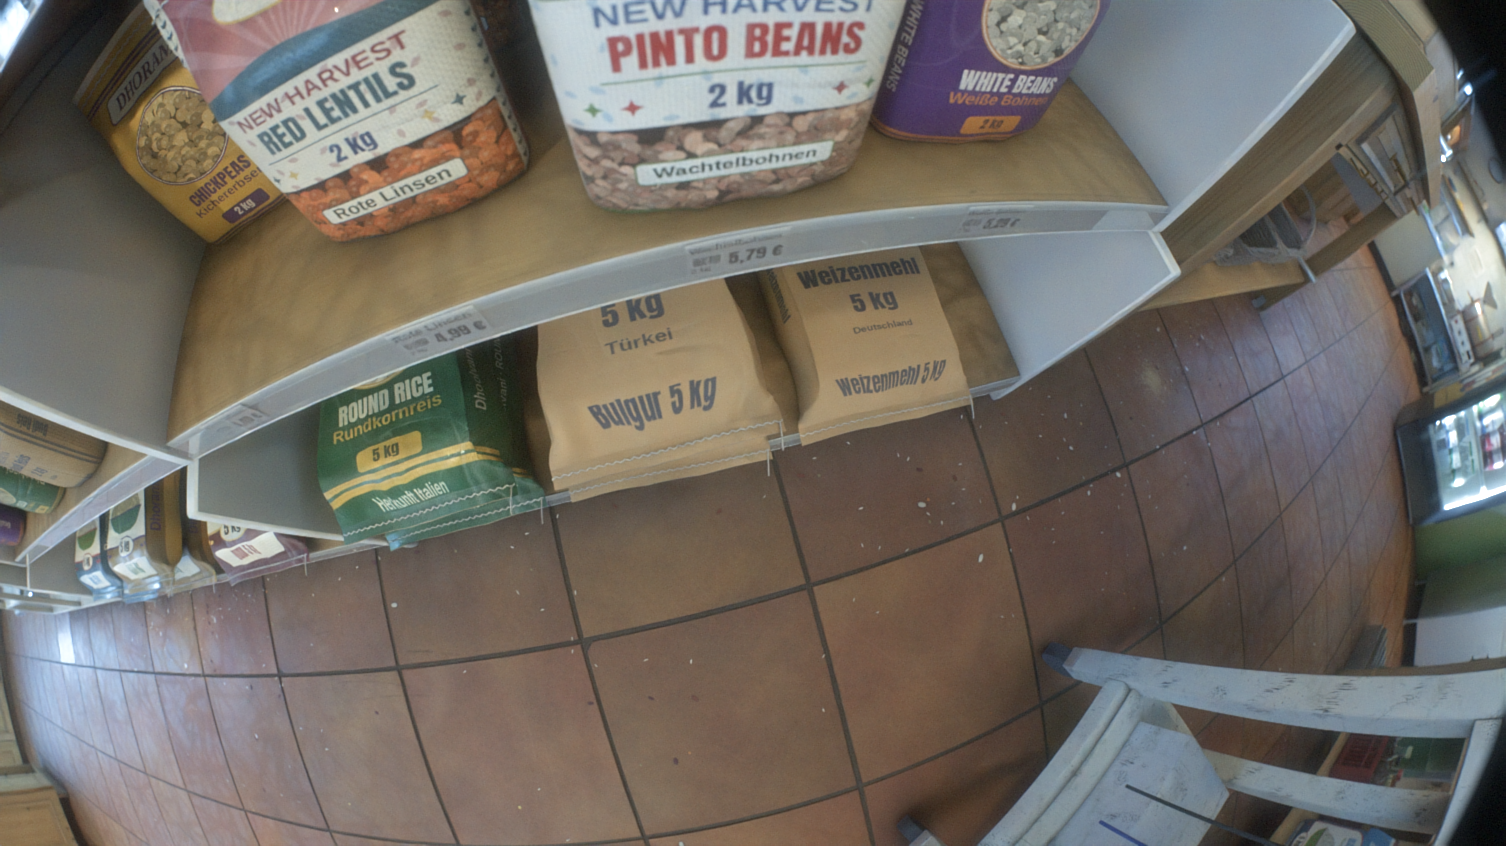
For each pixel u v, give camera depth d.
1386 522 0.624
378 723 0.594
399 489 0.436
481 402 0.461
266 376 0.248
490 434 0.463
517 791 0.579
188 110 0.146
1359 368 0.802
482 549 0.671
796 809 0.578
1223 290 0.558
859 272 0.567
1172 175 0.275
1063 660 0.565
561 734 0.606
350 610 0.640
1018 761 0.583
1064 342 0.522
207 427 0.246
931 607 0.651
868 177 0.280
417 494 0.448
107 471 0.229
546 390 0.430
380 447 0.422
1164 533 0.668
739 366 0.446
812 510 0.687
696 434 0.477
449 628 0.641
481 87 0.195
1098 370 0.746
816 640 0.643
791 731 0.610
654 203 0.252
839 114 0.207
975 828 0.555
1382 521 0.628
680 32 0.149
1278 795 0.192
